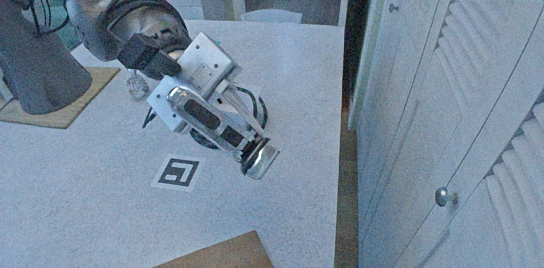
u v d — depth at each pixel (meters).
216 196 0.631
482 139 0.414
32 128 0.818
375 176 1.171
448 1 0.578
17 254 0.540
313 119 0.795
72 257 0.539
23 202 0.632
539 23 0.295
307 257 0.531
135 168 0.695
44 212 0.612
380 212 1.021
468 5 0.501
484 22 0.445
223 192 0.638
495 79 0.390
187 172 0.681
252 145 0.391
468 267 0.405
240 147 0.379
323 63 0.993
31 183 0.671
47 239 0.566
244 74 0.964
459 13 0.538
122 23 0.437
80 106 0.860
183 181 0.663
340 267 1.319
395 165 0.923
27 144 0.770
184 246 0.554
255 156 0.382
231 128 0.378
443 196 0.469
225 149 0.382
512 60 0.351
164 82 0.449
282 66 0.989
